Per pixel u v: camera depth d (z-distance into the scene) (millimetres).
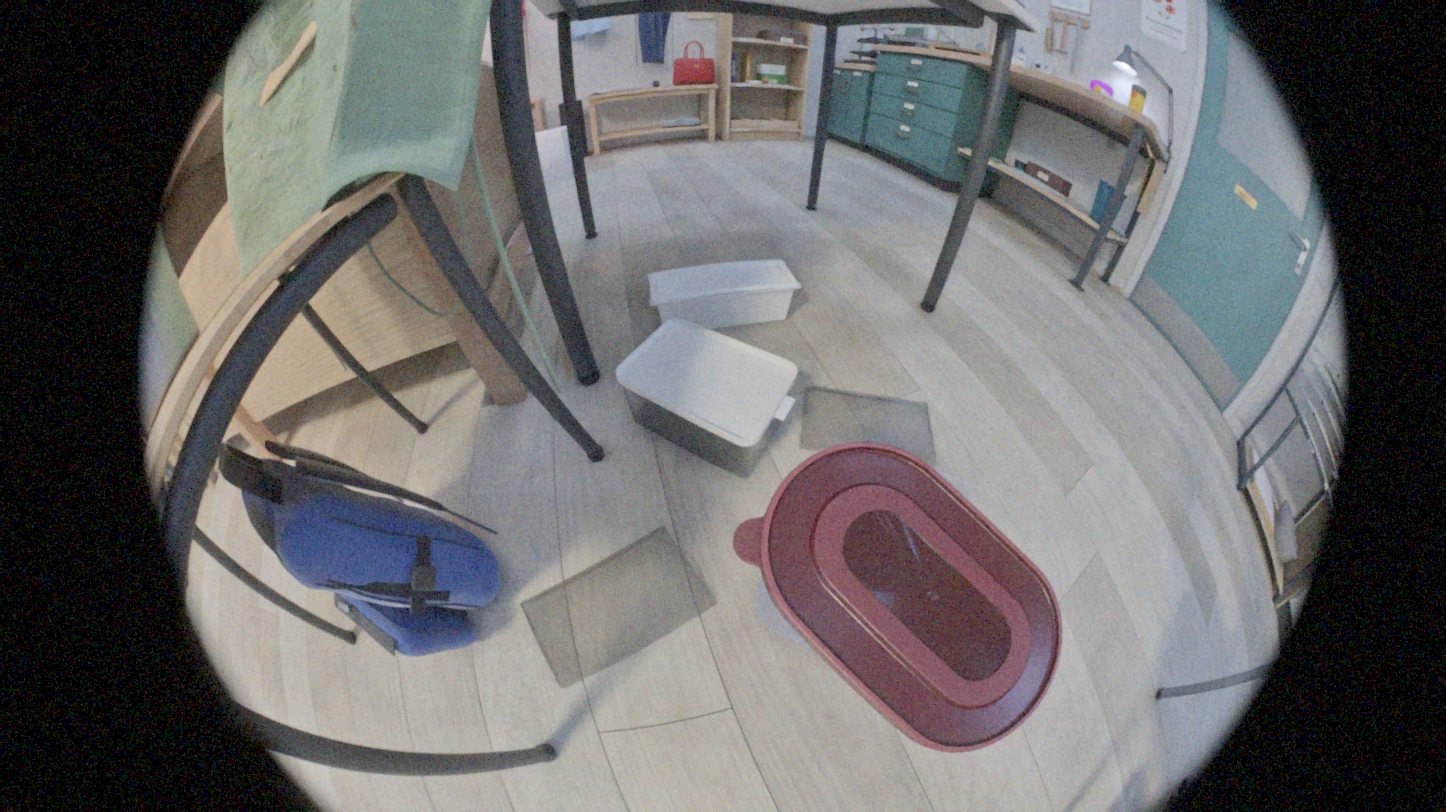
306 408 468
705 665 314
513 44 208
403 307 380
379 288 338
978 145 494
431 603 211
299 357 293
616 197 1290
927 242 1106
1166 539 320
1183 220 630
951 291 880
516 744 197
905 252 1023
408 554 193
